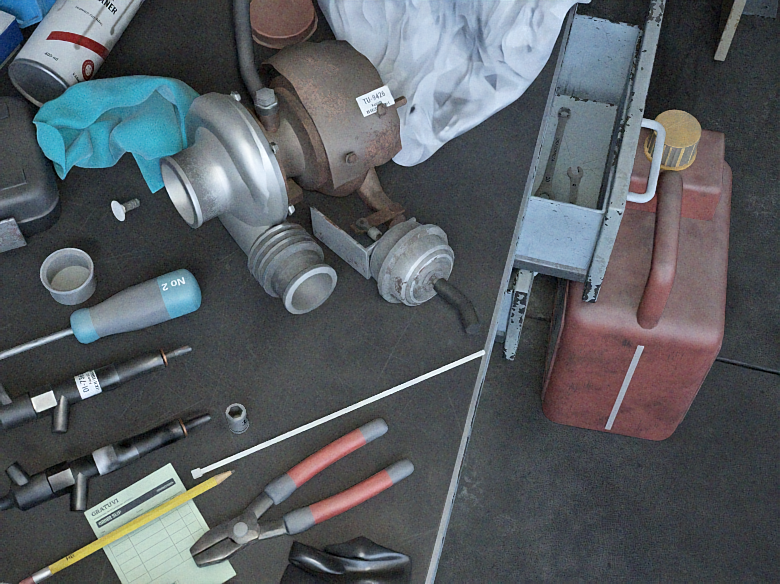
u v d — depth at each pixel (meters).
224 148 0.917
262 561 0.867
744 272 1.871
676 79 2.076
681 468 1.701
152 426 0.922
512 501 1.676
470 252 1.005
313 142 0.941
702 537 1.648
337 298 0.981
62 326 0.968
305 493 0.894
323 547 0.872
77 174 1.047
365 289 0.986
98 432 0.919
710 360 1.493
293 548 0.852
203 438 0.917
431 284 0.914
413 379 0.940
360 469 0.903
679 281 1.473
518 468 1.701
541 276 1.868
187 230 1.016
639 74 1.222
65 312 0.975
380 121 0.945
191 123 0.952
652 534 1.651
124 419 0.925
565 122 1.395
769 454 1.712
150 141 1.018
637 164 1.499
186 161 0.923
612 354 1.505
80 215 1.024
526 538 1.648
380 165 1.052
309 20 1.123
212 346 0.958
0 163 0.981
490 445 1.720
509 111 1.083
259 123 0.924
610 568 1.626
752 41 2.122
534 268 1.278
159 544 0.872
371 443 0.914
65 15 1.057
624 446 1.719
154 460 0.907
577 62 1.371
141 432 0.919
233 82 1.101
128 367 0.929
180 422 0.908
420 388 0.939
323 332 0.965
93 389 0.921
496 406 1.752
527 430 1.732
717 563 1.629
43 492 0.872
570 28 1.143
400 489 0.895
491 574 1.622
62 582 0.859
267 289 0.952
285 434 0.916
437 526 0.880
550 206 1.186
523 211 1.027
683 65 2.093
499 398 1.759
